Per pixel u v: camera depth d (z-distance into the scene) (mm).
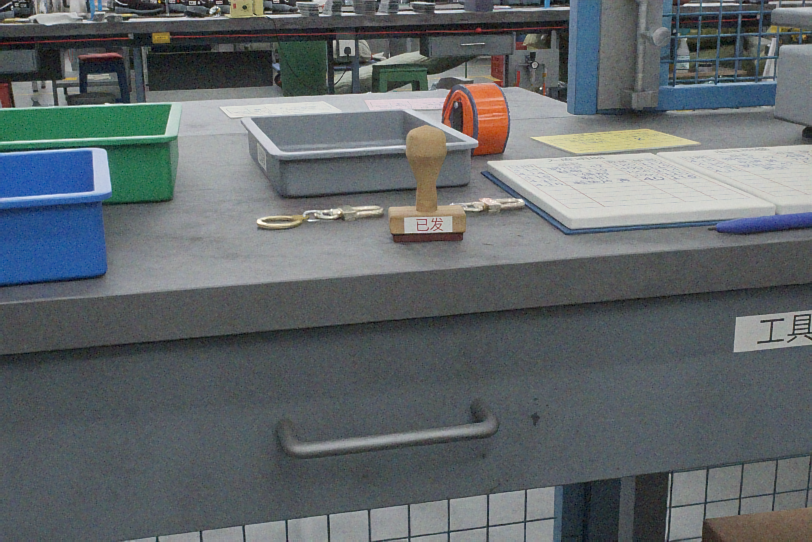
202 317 597
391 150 806
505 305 636
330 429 648
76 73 8663
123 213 766
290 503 655
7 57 5555
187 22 5700
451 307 629
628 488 1191
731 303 687
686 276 659
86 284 599
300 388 636
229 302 598
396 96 1386
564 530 1351
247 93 8799
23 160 720
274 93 8771
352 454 656
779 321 699
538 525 2065
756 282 671
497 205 748
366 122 1004
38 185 727
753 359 702
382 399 650
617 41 1139
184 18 5847
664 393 694
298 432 644
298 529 2065
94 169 662
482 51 6113
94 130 956
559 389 676
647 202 725
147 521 637
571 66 1153
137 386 613
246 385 628
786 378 712
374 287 615
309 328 628
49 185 729
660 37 1083
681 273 657
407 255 647
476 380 661
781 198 731
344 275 609
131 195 792
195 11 5854
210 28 5735
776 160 864
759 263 668
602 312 668
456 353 653
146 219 747
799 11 990
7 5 5768
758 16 6438
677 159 874
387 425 656
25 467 611
